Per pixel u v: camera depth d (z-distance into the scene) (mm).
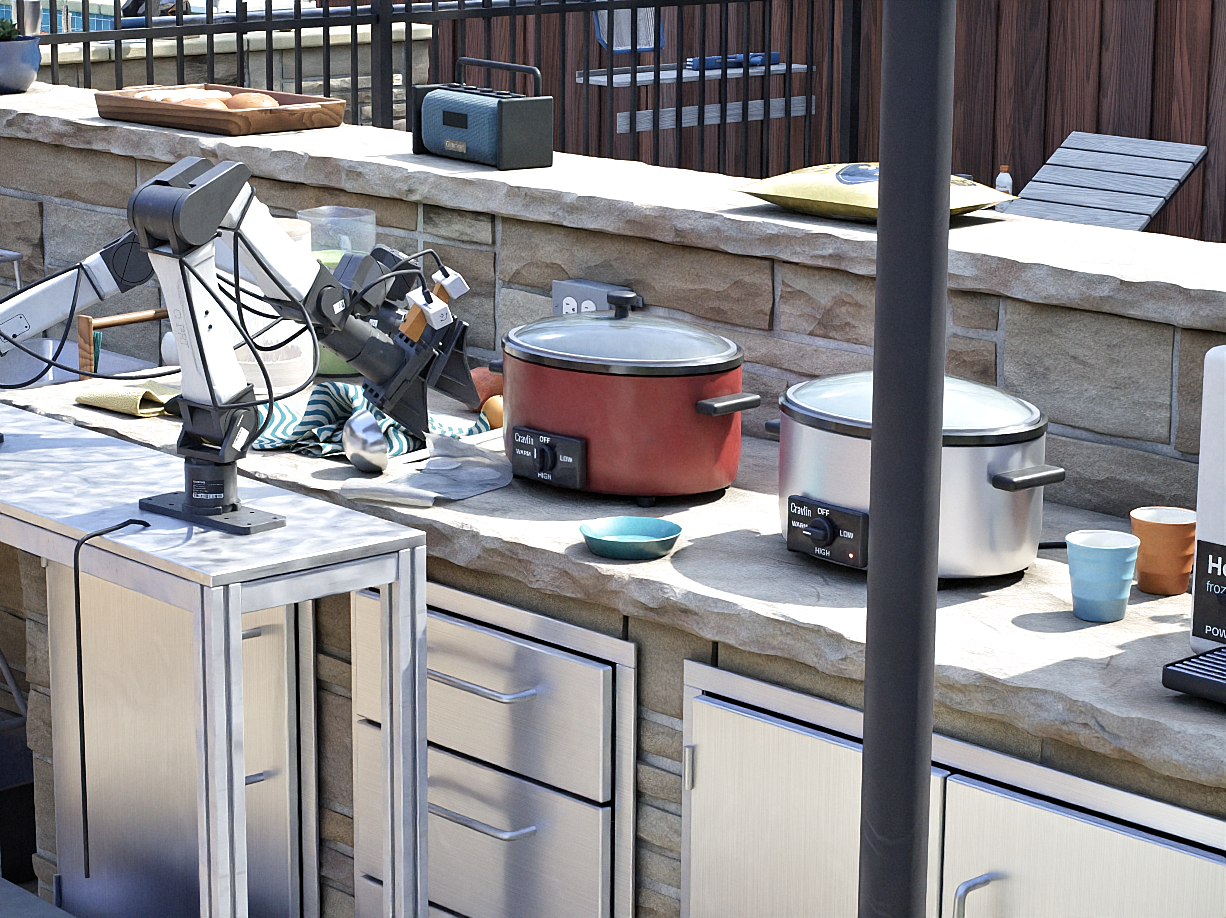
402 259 3956
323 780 3901
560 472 3667
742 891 3295
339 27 10998
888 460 1967
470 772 3617
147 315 4714
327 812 3904
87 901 4315
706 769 3308
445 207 4483
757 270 4015
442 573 3645
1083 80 10380
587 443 3649
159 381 4409
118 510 3570
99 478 3735
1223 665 2902
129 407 4149
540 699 3500
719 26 11633
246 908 3397
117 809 4218
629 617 3418
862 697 3154
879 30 11032
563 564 3436
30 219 5320
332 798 3894
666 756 3406
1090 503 3656
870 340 3893
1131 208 9390
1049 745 2988
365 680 3745
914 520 1972
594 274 4255
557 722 3484
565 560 3432
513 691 3534
